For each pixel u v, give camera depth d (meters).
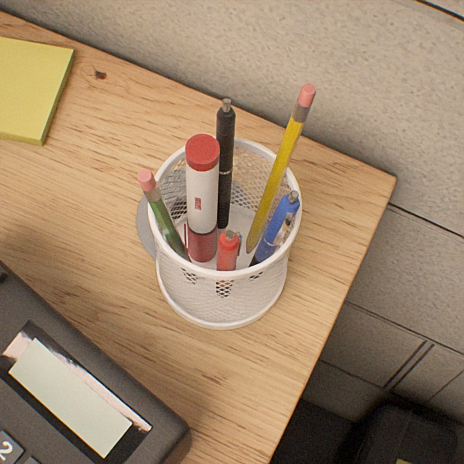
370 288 0.784
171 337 0.520
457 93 0.481
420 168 0.570
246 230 0.547
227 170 0.466
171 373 0.512
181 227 0.546
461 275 0.677
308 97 0.389
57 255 0.539
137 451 0.426
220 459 0.492
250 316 0.515
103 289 0.531
